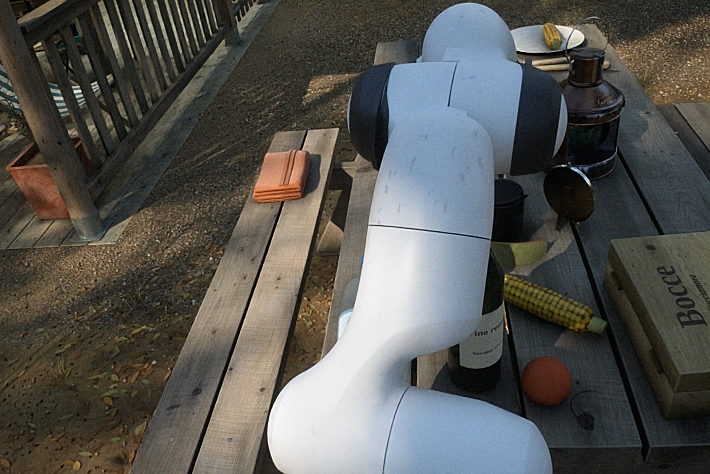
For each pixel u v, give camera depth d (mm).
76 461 1717
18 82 2239
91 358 2056
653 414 761
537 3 4590
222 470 1126
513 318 927
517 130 548
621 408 775
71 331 2179
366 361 493
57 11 2405
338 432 500
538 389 760
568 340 878
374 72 592
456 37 617
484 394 820
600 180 1203
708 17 3977
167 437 1203
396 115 561
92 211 2639
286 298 1497
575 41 1796
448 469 468
